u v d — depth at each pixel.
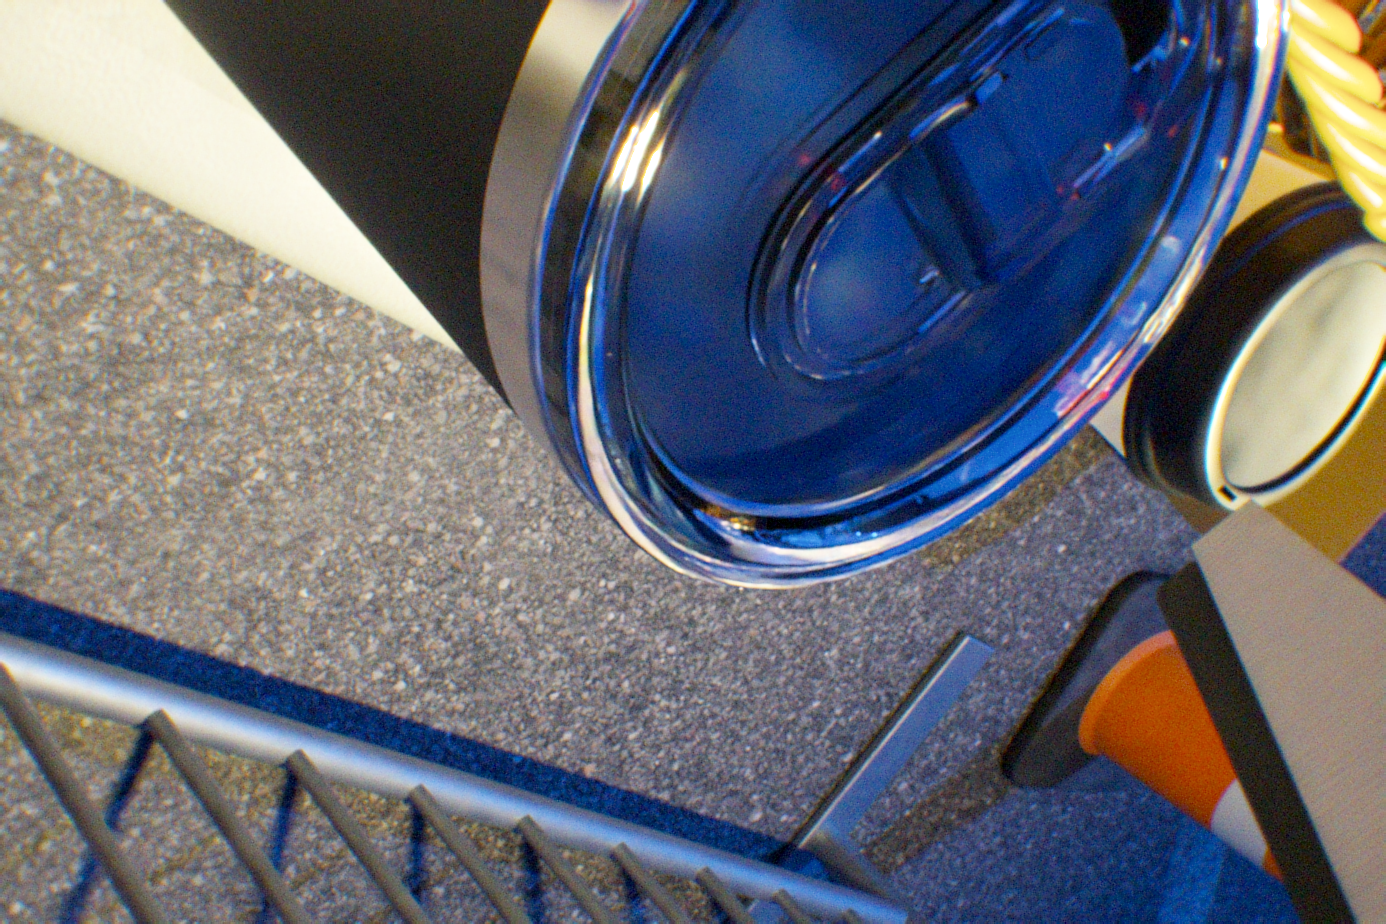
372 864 1.300
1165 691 2.220
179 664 1.469
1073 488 2.034
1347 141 0.316
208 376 1.343
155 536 1.392
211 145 0.353
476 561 1.590
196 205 0.362
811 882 1.883
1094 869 2.555
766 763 1.988
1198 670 0.066
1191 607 0.069
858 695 2.016
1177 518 2.188
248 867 1.191
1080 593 2.157
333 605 1.526
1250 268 0.373
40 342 1.255
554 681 1.728
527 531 1.605
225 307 1.321
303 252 0.379
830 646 1.940
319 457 1.438
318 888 1.699
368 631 1.564
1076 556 2.110
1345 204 0.382
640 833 1.673
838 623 1.926
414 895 1.779
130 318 1.283
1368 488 1.905
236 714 1.327
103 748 1.472
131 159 0.347
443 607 1.598
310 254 0.380
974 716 2.171
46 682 1.209
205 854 1.596
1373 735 0.056
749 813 2.020
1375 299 0.395
